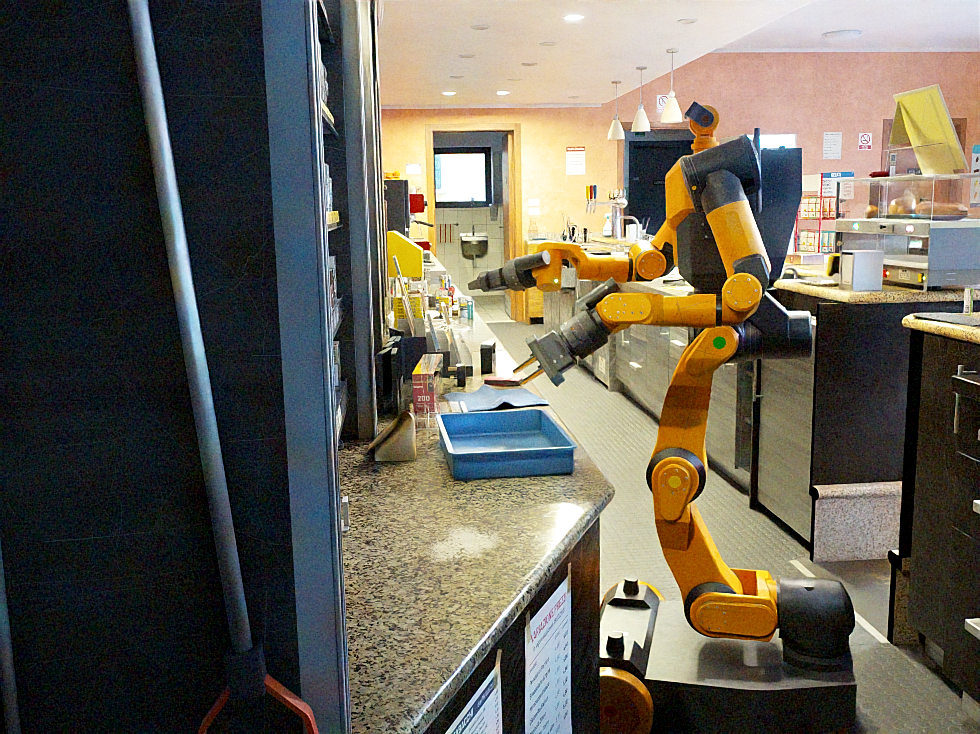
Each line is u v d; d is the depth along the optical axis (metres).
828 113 10.332
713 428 4.401
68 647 0.712
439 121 9.920
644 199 13.712
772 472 3.718
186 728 0.732
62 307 0.670
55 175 0.655
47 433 0.684
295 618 0.726
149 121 0.627
